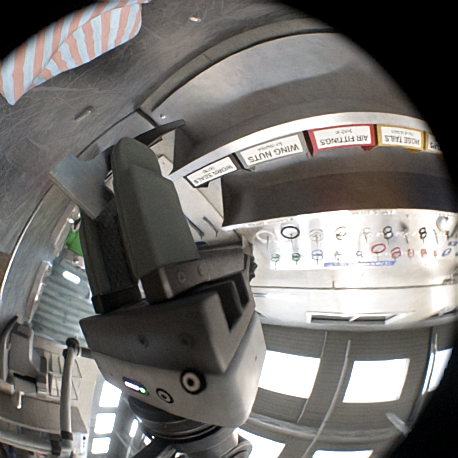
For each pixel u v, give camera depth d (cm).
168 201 6.8
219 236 85.4
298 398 279.2
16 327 20.9
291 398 292.8
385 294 64.1
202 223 79.0
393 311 78.4
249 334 5.4
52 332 390.2
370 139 7.7
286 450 184.7
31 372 19.2
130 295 9.5
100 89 8.3
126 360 5.6
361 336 235.3
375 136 6.6
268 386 375.8
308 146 20.0
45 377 21.5
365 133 7.6
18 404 11.3
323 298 120.7
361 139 9.0
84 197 6.3
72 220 65.7
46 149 9.4
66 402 15.8
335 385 223.8
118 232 9.7
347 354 183.2
